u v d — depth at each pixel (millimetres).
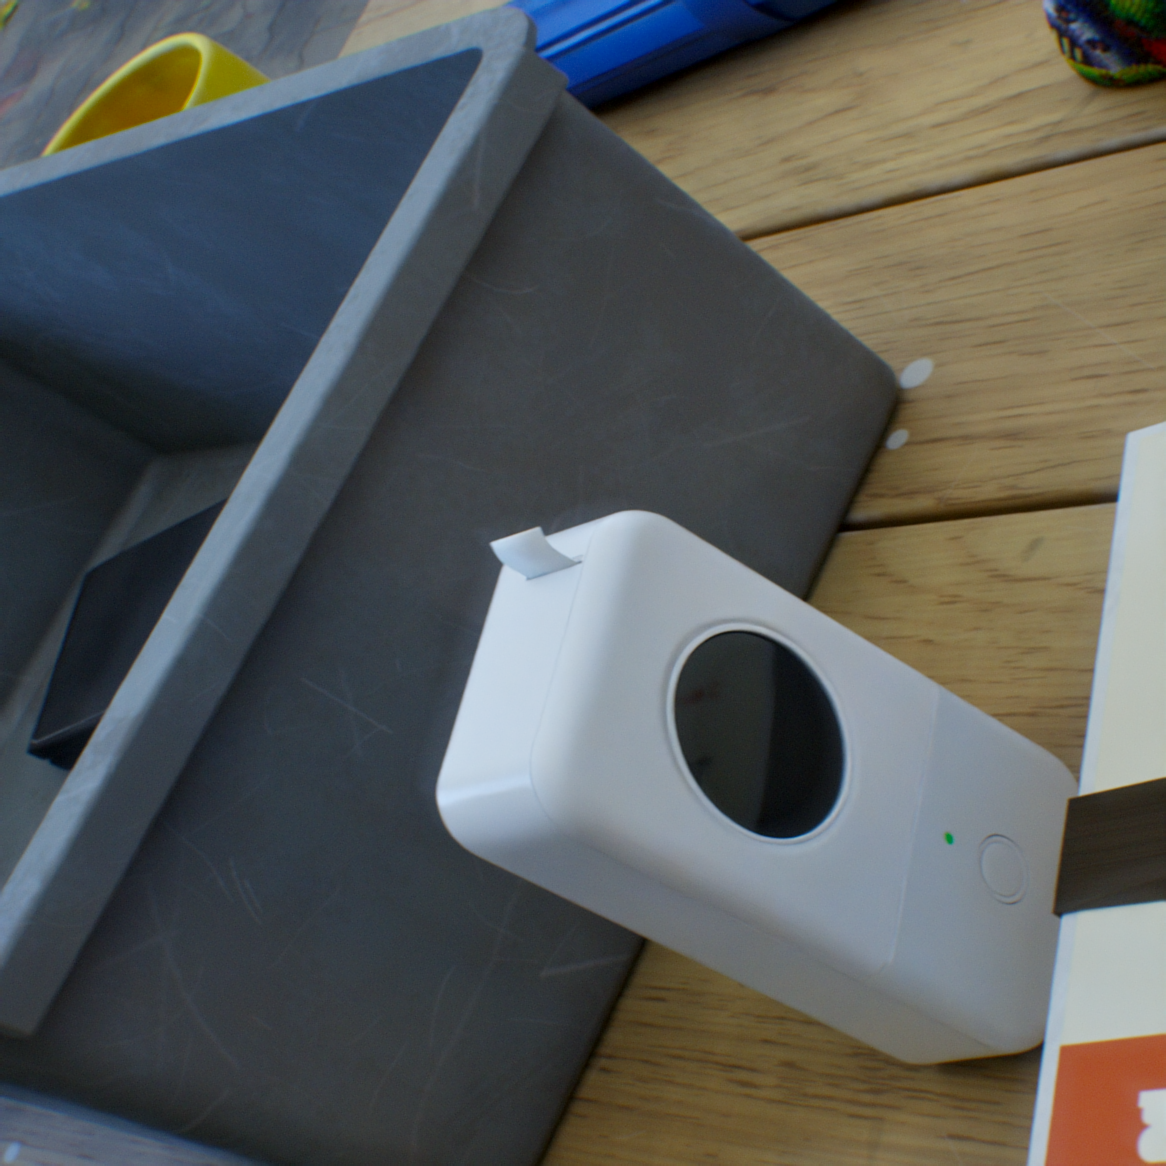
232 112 643
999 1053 476
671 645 437
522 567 444
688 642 441
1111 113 648
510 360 553
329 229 680
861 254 689
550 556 438
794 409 609
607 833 416
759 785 442
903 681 479
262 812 512
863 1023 473
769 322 604
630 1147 546
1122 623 457
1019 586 566
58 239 755
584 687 421
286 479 505
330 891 523
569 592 435
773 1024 538
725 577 453
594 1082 567
